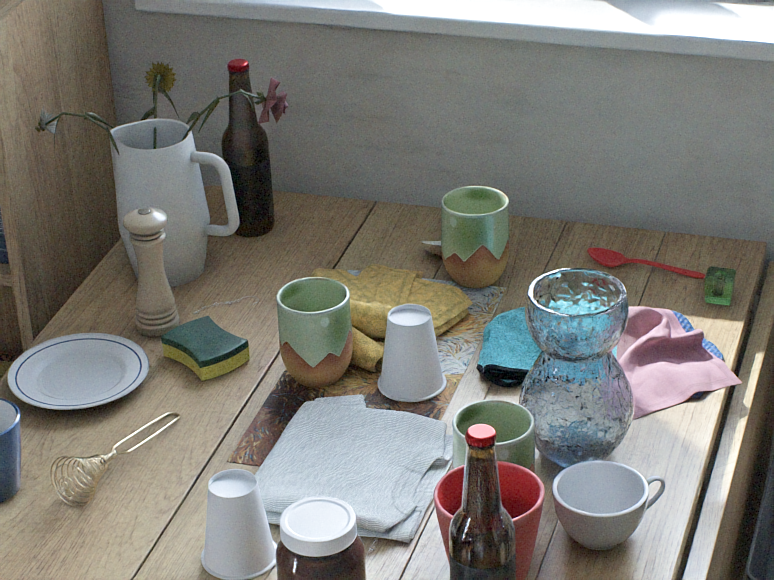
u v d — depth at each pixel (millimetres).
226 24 2588
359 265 2475
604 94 2476
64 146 2552
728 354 2257
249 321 2369
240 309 2395
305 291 2237
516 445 1938
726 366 2228
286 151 2663
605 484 1990
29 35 2417
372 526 1978
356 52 2551
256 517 1926
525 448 1949
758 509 2528
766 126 2432
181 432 2171
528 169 2565
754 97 2416
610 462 1980
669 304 2359
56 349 2307
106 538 2010
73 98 2560
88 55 2587
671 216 2538
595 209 2566
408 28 2455
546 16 2421
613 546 1946
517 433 2007
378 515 1992
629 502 1977
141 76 2671
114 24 2640
